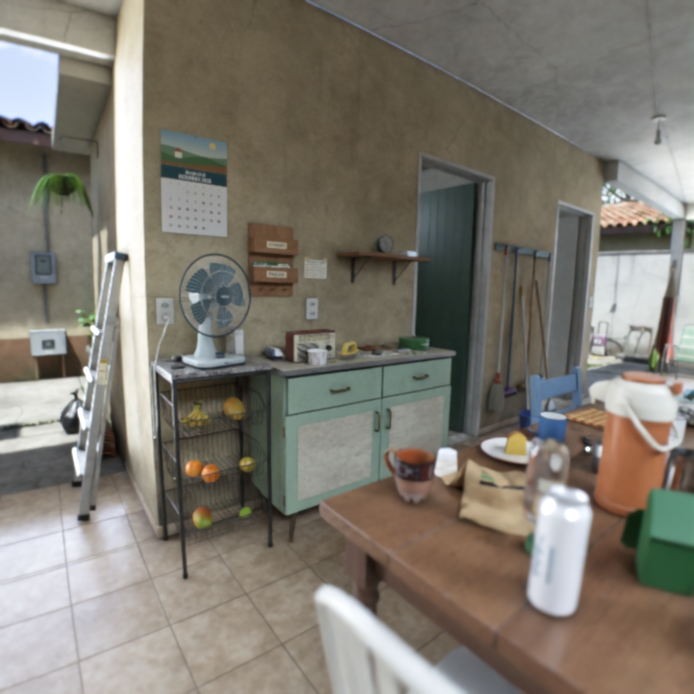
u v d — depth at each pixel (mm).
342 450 2017
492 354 3434
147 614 1451
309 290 2260
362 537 745
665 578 582
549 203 3717
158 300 1781
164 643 1329
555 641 501
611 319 8161
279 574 1709
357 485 2111
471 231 3284
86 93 2378
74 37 2021
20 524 1953
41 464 2643
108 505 2190
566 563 527
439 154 2748
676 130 3369
